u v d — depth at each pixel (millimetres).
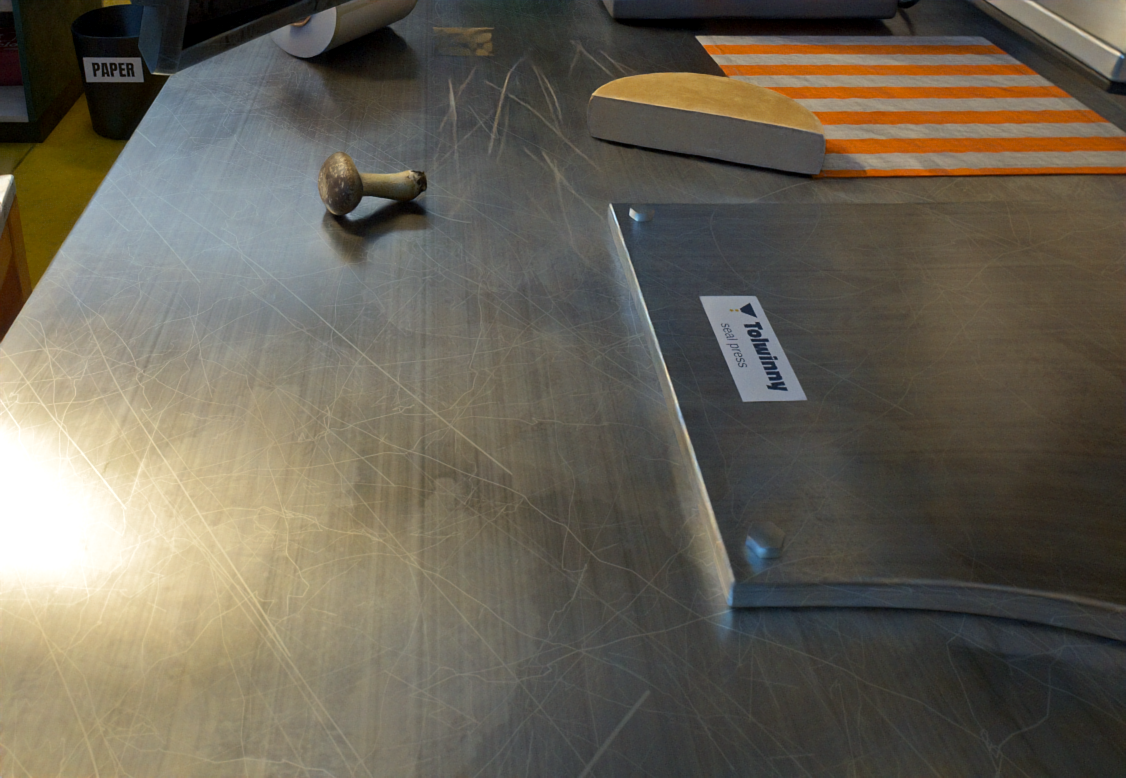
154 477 364
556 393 408
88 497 354
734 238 496
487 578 322
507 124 648
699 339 421
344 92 698
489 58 758
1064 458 351
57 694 282
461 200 556
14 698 282
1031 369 395
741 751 268
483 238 519
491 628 304
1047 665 296
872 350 411
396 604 313
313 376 419
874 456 353
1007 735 279
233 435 386
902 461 350
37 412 396
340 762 264
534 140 626
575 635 301
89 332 446
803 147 576
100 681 286
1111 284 450
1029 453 353
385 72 733
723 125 591
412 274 489
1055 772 274
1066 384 387
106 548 332
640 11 823
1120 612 302
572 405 401
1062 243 484
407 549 334
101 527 341
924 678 288
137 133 639
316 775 261
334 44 744
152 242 517
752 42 785
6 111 2555
